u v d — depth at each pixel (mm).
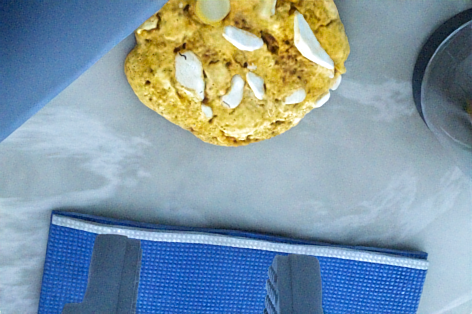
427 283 410
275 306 281
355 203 394
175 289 388
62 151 374
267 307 295
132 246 287
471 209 401
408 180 393
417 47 375
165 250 382
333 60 363
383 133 385
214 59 357
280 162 385
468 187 397
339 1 366
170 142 377
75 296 386
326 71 365
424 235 402
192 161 381
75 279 384
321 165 387
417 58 376
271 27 354
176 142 378
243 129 367
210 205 388
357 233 399
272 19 353
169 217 388
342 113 381
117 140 375
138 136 375
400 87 380
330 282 396
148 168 380
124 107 371
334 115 381
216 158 381
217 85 359
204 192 386
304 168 387
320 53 359
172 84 358
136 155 378
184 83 358
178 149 379
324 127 382
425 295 412
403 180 393
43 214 382
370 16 369
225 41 353
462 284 412
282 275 285
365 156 388
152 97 362
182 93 360
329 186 390
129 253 285
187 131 377
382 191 394
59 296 386
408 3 369
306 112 373
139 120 373
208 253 385
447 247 405
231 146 380
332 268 394
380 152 388
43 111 368
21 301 393
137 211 385
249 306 396
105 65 364
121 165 378
